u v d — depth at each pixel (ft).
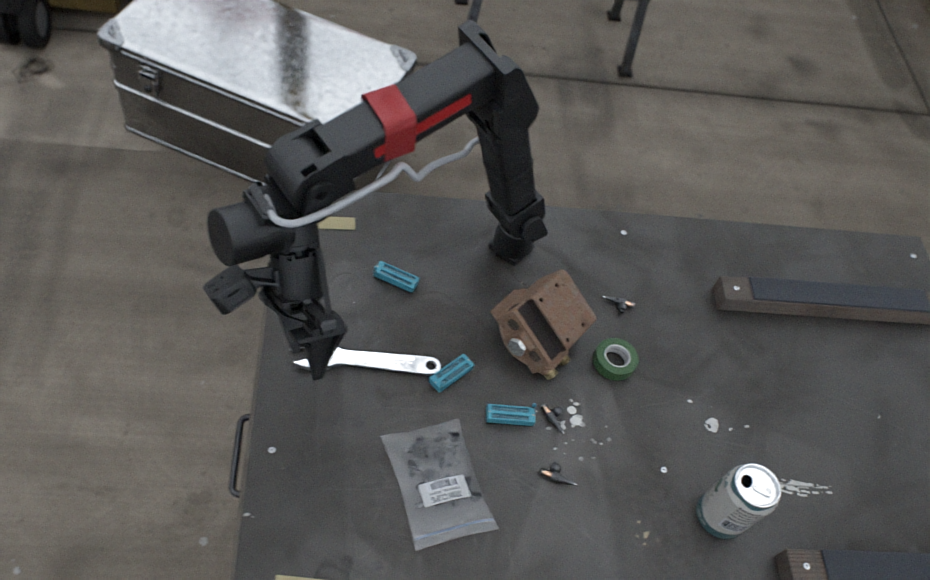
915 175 9.417
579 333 3.723
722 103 9.684
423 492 3.343
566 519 3.435
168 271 7.470
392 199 4.264
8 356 6.826
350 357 3.682
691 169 9.020
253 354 7.118
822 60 10.371
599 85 9.588
